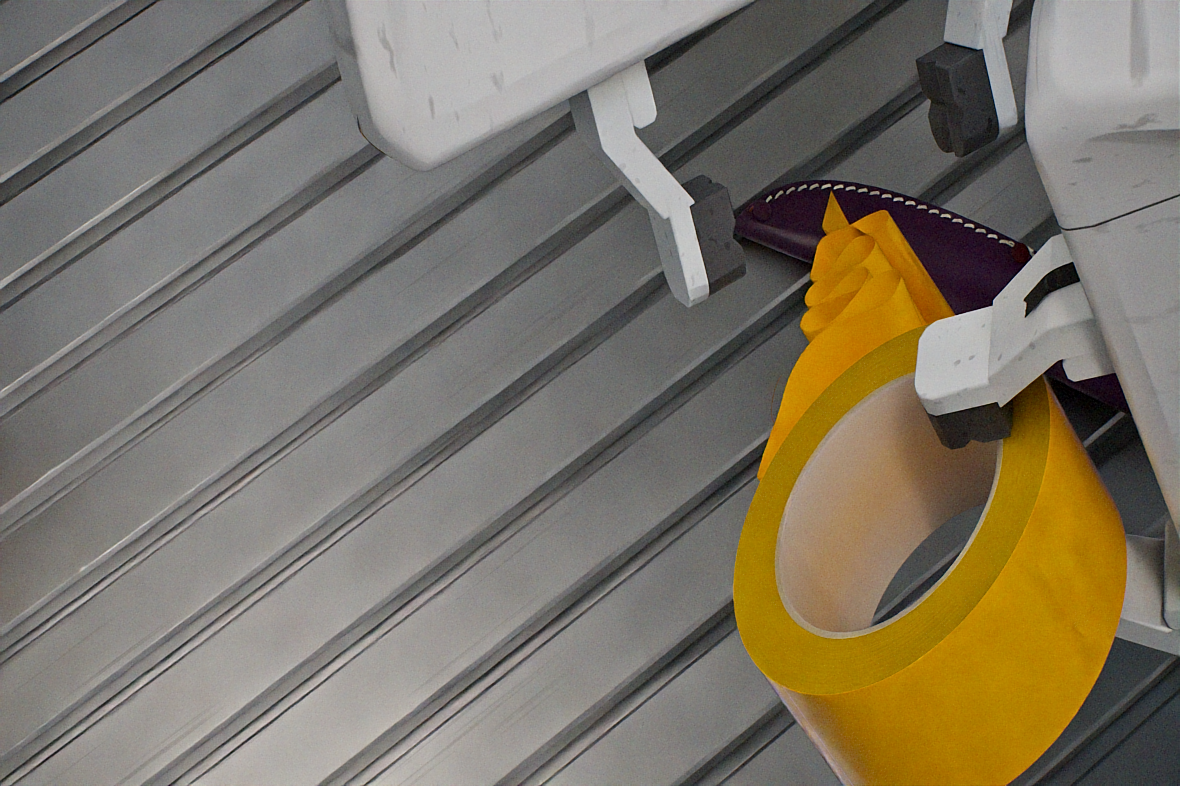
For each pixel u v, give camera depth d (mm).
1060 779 805
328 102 914
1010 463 455
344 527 848
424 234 902
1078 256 407
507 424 852
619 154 453
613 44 440
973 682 446
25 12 934
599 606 821
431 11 428
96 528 835
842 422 499
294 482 842
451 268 881
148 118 911
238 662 812
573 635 816
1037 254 447
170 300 889
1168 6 382
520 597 822
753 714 803
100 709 818
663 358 864
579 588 828
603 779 793
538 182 898
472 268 881
